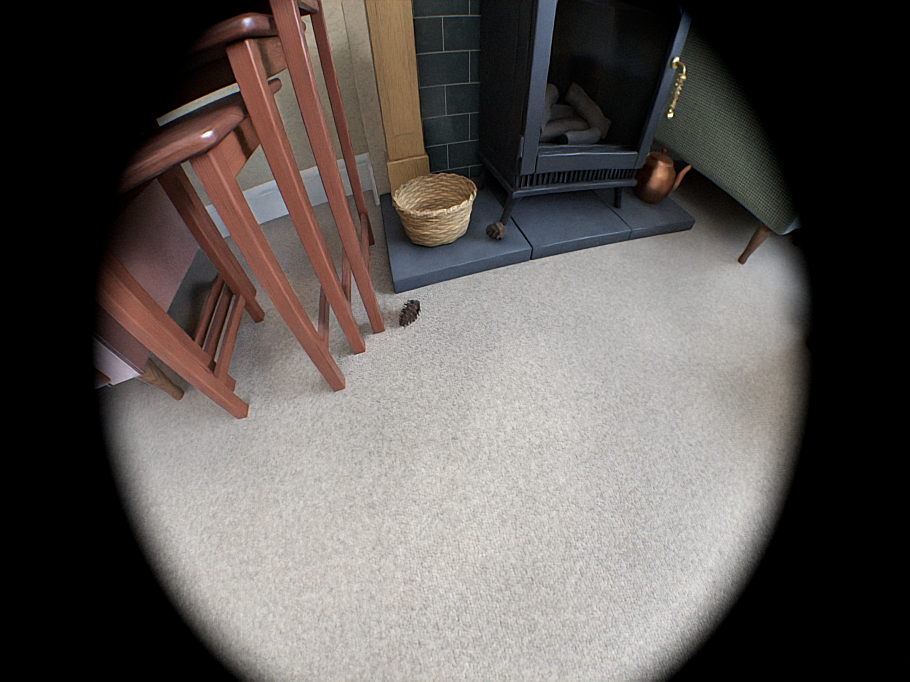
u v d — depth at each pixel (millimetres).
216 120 172
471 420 454
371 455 423
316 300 623
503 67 483
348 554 341
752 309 578
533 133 499
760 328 540
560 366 505
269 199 812
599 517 357
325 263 369
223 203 210
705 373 478
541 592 309
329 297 413
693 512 340
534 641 276
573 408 457
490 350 530
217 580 302
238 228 233
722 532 315
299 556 335
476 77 644
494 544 348
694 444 401
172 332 345
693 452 393
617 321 562
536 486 390
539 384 486
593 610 289
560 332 550
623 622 275
